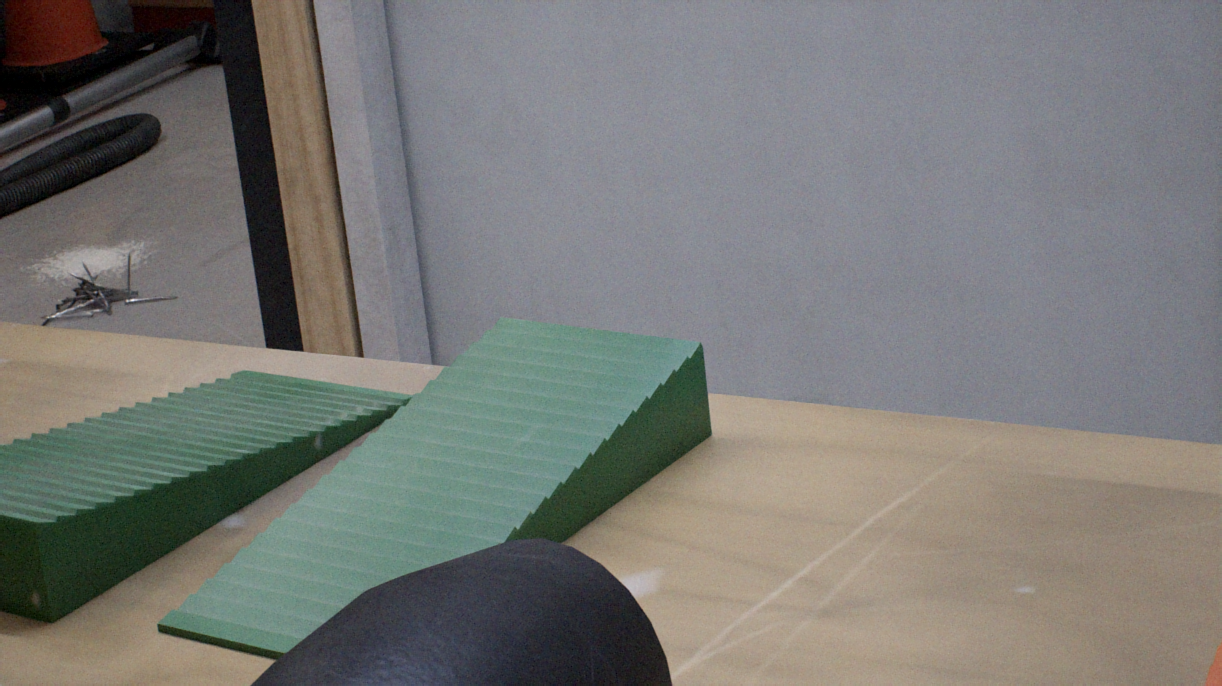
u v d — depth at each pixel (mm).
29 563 410
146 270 3828
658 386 431
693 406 440
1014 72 2013
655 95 2191
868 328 2151
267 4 2318
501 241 2323
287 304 2435
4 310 3743
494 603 296
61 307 3721
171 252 3893
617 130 2222
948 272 2096
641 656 309
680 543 407
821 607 381
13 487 428
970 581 382
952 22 2027
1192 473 406
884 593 382
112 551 420
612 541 411
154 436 457
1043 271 2051
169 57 4847
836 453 431
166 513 429
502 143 2290
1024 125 2022
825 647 369
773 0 2105
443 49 2293
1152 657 354
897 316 2133
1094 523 394
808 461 430
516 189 2297
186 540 433
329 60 2300
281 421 465
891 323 2138
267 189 2405
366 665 283
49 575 410
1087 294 2037
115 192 4235
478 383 447
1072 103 1995
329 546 411
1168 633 360
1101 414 2062
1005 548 391
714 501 420
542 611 299
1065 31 1980
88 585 416
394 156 2335
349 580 402
